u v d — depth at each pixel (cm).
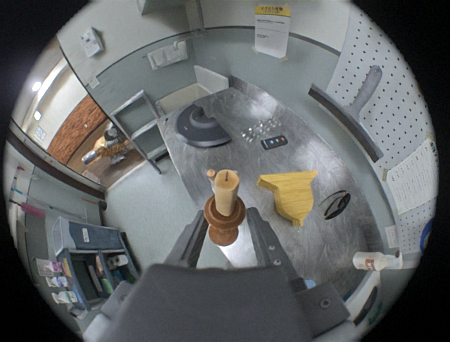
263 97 45.4
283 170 37.1
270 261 5.2
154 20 28.0
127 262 84.8
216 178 7.6
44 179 36.8
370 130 13.9
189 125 45.2
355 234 24.0
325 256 24.2
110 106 63.1
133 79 59.4
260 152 40.4
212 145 41.9
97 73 36.1
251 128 42.3
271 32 20.2
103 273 50.3
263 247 6.5
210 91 80.6
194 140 42.7
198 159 41.4
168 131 48.6
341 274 19.3
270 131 43.9
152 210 121.3
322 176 34.8
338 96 18.1
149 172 141.0
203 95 90.7
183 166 40.8
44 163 35.5
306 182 29.8
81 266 44.7
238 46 35.9
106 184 141.4
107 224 116.1
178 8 25.9
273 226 30.8
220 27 31.7
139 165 146.9
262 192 35.1
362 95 10.2
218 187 7.0
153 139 117.4
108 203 128.5
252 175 37.4
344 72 12.2
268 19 15.9
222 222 10.5
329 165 33.3
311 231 28.5
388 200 12.0
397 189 8.5
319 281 20.8
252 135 43.6
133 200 127.6
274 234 7.5
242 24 24.0
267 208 33.1
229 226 10.7
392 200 10.4
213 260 97.6
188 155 42.4
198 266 95.7
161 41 46.0
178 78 80.1
